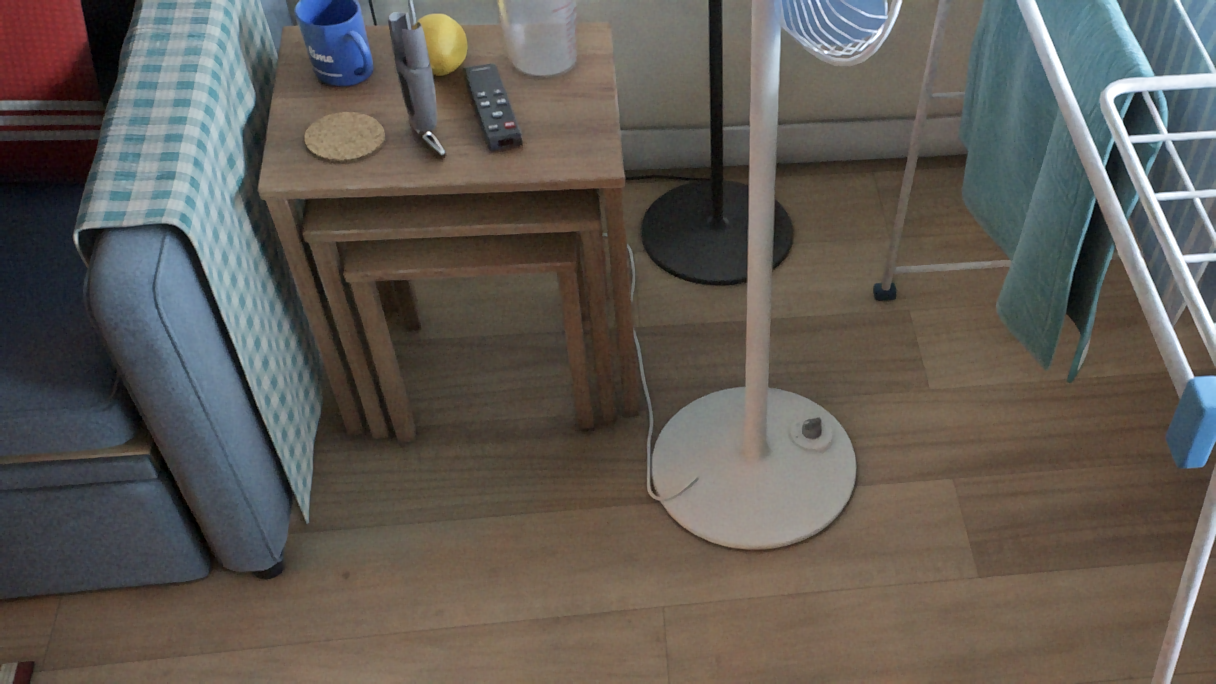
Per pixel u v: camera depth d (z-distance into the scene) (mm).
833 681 1902
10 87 1731
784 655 1924
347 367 2043
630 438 2164
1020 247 1592
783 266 2443
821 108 2553
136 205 1556
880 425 2213
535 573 1989
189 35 1760
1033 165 1632
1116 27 1365
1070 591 2024
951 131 2627
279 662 1876
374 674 1871
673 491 2077
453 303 2333
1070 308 1681
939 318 2381
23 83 1735
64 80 1759
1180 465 1070
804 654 1927
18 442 1622
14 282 1709
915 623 1971
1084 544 2082
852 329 2351
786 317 2360
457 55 1891
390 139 1826
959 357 2323
